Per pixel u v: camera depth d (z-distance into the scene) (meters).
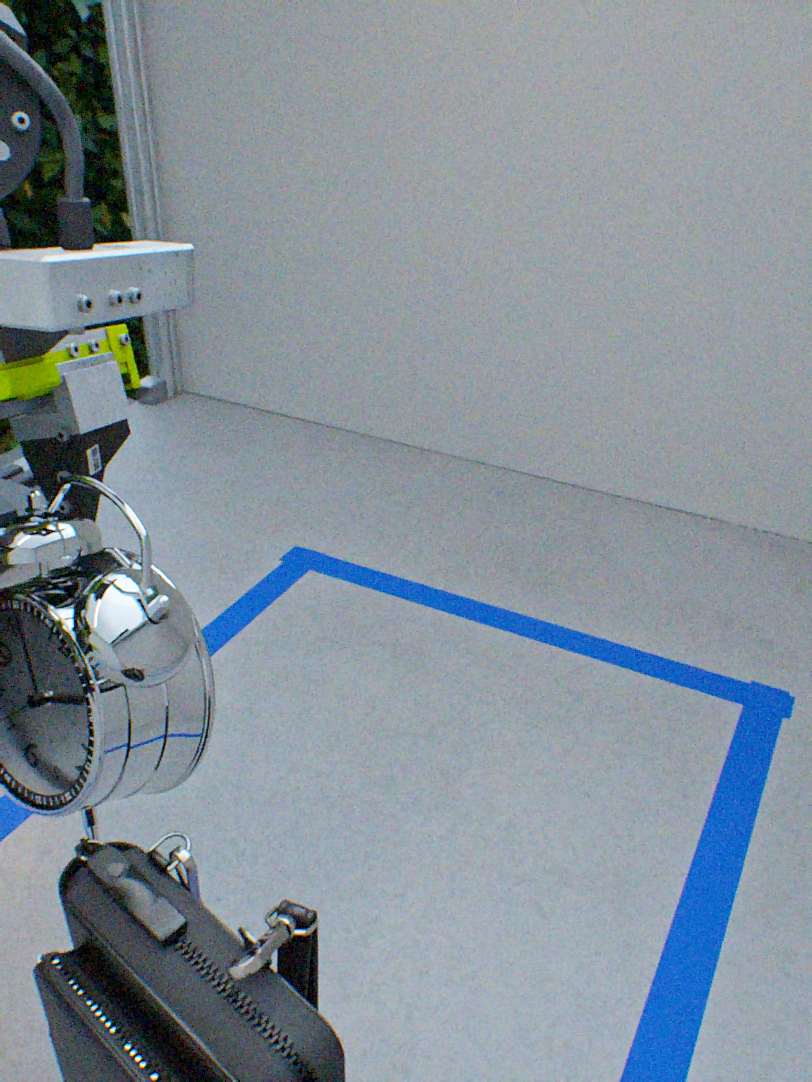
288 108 0.976
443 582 0.850
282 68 0.959
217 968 0.292
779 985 0.513
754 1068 0.473
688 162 0.822
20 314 0.322
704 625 0.802
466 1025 0.489
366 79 0.923
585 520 0.955
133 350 2.938
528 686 0.727
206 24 0.976
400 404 1.079
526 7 0.826
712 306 0.868
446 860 0.581
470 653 0.761
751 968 0.521
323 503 0.973
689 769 0.653
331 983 0.508
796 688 0.732
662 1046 0.481
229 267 1.104
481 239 0.943
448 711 0.700
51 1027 0.333
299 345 1.108
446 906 0.552
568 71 0.833
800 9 0.734
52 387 0.424
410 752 0.661
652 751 0.668
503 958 0.523
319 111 0.961
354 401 1.107
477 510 0.968
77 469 0.434
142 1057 0.285
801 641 0.785
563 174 0.876
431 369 1.038
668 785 0.640
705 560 0.893
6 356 0.373
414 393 1.063
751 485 0.928
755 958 0.527
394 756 0.658
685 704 0.713
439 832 0.600
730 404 0.901
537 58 0.840
